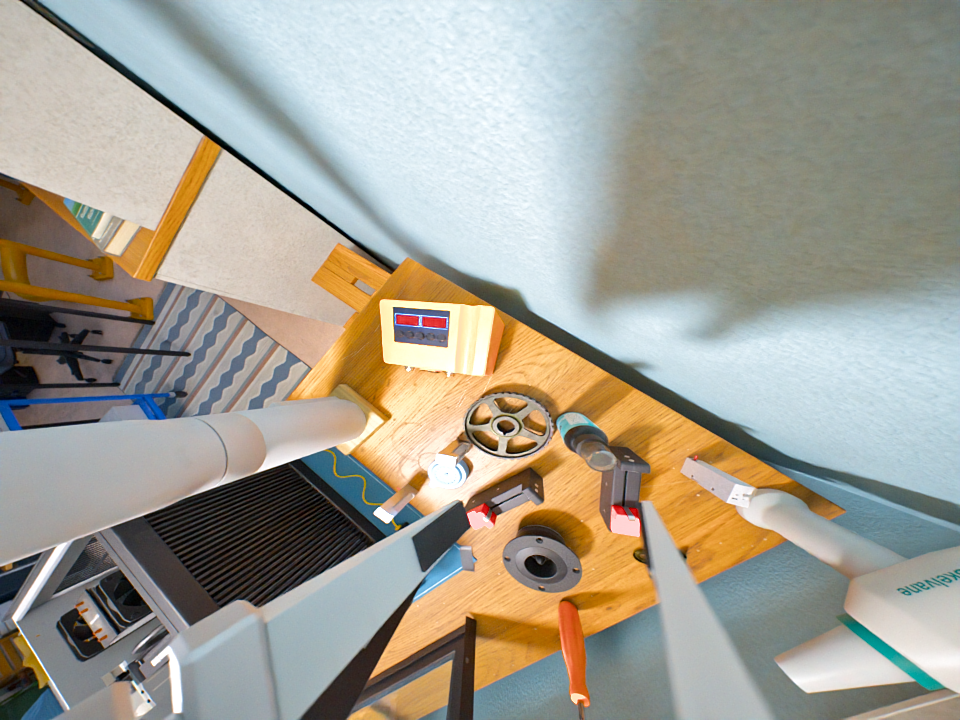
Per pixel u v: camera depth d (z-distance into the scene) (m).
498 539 0.341
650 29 0.052
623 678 0.277
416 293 0.352
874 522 0.241
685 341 0.169
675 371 0.237
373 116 0.136
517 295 0.311
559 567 0.279
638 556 0.292
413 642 0.390
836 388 0.124
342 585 0.066
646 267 0.122
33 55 0.333
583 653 0.259
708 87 0.055
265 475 0.368
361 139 0.168
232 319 1.597
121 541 0.232
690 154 0.068
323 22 0.097
